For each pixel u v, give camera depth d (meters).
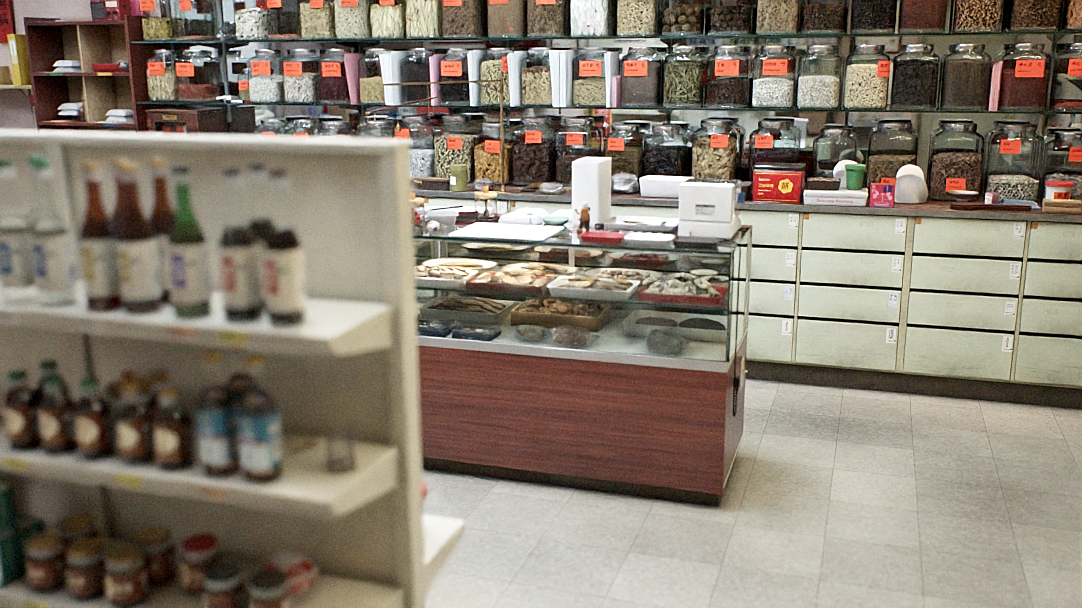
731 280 3.770
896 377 4.906
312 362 2.134
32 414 2.075
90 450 2.018
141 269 1.927
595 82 5.258
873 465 4.057
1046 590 3.115
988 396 4.794
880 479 3.924
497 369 3.795
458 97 5.503
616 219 4.030
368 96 5.672
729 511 3.658
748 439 4.335
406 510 2.123
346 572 2.230
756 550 3.372
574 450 3.772
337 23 5.630
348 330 1.857
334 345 1.811
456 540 2.443
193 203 2.135
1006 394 4.767
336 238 2.048
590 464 3.765
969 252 4.624
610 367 3.653
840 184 4.924
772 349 5.008
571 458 3.784
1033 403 4.739
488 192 4.105
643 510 3.670
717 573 3.225
